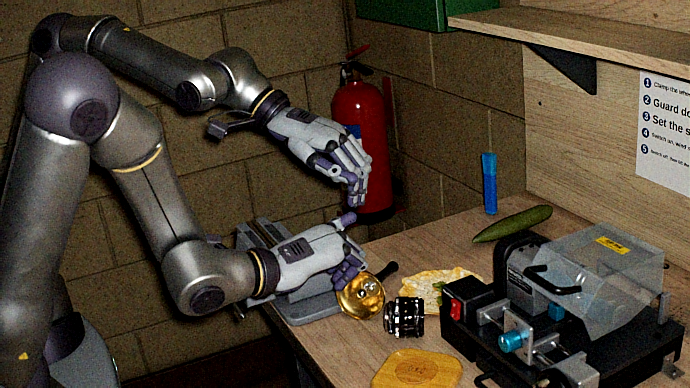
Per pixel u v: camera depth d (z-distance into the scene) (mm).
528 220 1222
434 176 1806
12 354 696
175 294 802
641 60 814
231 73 978
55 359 1083
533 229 1246
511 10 1206
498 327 865
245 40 1932
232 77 980
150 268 2021
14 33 1652
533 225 1234
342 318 1052
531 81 1298
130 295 2019
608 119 1129
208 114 1954
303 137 969
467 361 914
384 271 1117
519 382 851
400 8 1421
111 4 1741
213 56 989
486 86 1479
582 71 1109
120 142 674
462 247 1217
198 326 2150
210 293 804
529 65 1289
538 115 1307
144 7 1781
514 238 938
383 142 1882
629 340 816
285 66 2008
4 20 1630
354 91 1825
